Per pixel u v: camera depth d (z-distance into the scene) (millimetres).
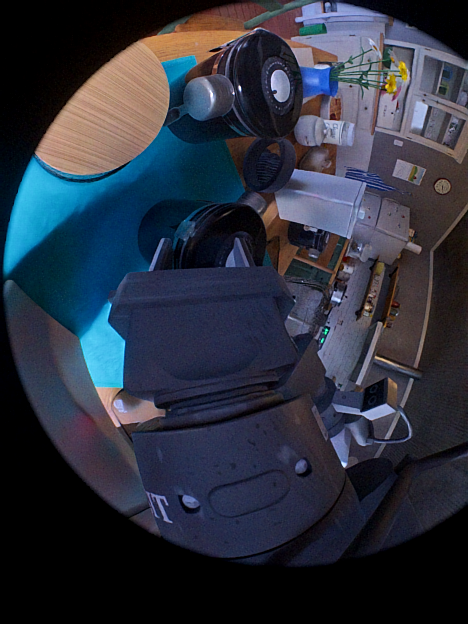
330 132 355
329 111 415
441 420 891
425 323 2038
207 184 244
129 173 126
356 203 357
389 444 1350
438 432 829
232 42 55
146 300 64
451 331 1408
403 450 1071
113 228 136
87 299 124
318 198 391
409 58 492
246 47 50
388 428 1522
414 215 2219
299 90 126
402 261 2549
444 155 1207
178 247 132
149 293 67
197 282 82
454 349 1235
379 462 52
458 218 1720
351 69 744
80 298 114
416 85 634
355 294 2421
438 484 419
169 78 86
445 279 1896
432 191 1709
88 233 108
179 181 196
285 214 503
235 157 267
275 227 531
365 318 2245
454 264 1728
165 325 63
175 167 179
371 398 162
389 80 109
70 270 96
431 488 436
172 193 195
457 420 721
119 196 128
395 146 1514
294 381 171
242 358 65
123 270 168
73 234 90
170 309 69
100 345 148
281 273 739
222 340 69
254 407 50
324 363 2064
